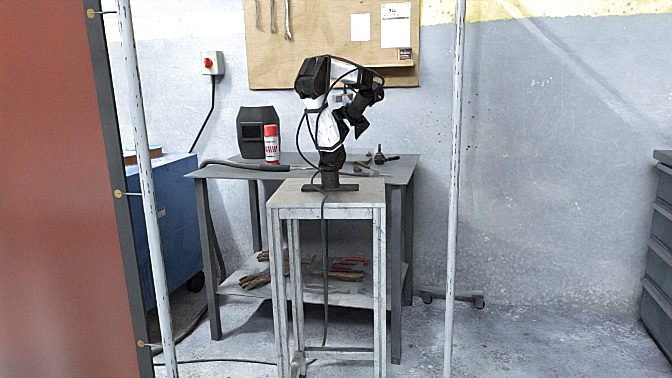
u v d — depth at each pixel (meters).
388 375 1.978
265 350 2.182
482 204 2.434
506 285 2.509
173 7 2.597
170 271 2.463
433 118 2.388
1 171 1.014
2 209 1.041
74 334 1.076
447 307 1.363
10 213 1.039
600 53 2.126
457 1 1.153
